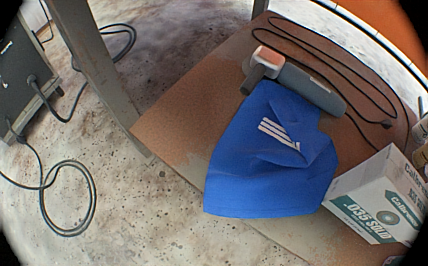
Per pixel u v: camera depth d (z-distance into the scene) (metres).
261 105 0.489
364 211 0.284
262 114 0.480
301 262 0.496
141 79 0.788
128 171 0.625
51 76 0.593
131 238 0.532
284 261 0.502
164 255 0.514
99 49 0.272
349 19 0.734
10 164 0.608
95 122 0.703
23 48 0.412
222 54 0.572
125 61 0.839
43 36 1.046
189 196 0.595
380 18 0.595
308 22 1.012
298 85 0.465
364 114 0.492
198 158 0.436
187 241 0.536
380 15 0.583
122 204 0.577
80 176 0.610
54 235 0.505
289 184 0.401
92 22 0.228
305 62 0.570
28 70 0.479
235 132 0.460
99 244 0.513
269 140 0.448
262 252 0.519
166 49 0.865
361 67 0.584
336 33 0.989
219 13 1.004
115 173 0.620
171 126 0.469
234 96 0.506
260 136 0.453
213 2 1.065
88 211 0.550
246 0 1.089
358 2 0.629
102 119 0.708
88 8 0.206
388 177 0.200
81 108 0.732
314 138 0.437
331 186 0.389
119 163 0.636
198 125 0.470
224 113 0.484
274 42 0.605
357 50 0.933
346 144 0.450
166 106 0.492
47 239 0.493
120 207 0.573
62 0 0.162
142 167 0.632
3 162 0.609
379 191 0.225
